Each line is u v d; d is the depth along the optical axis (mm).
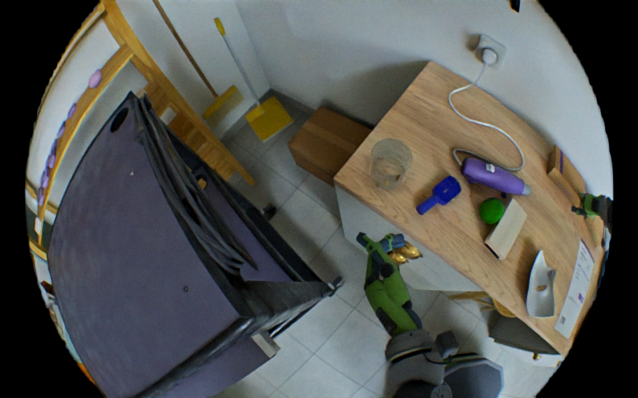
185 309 232
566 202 417
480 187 483
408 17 555
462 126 541
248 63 1333
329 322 1148
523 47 342
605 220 165
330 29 812
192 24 850
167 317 230
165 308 235
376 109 1095
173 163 309
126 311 237
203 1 789
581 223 379
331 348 1097
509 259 416
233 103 1383
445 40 541
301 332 1146
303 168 1445
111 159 340
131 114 373
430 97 583
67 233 311
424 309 1099
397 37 658
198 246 251
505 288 396
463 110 558
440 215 478
